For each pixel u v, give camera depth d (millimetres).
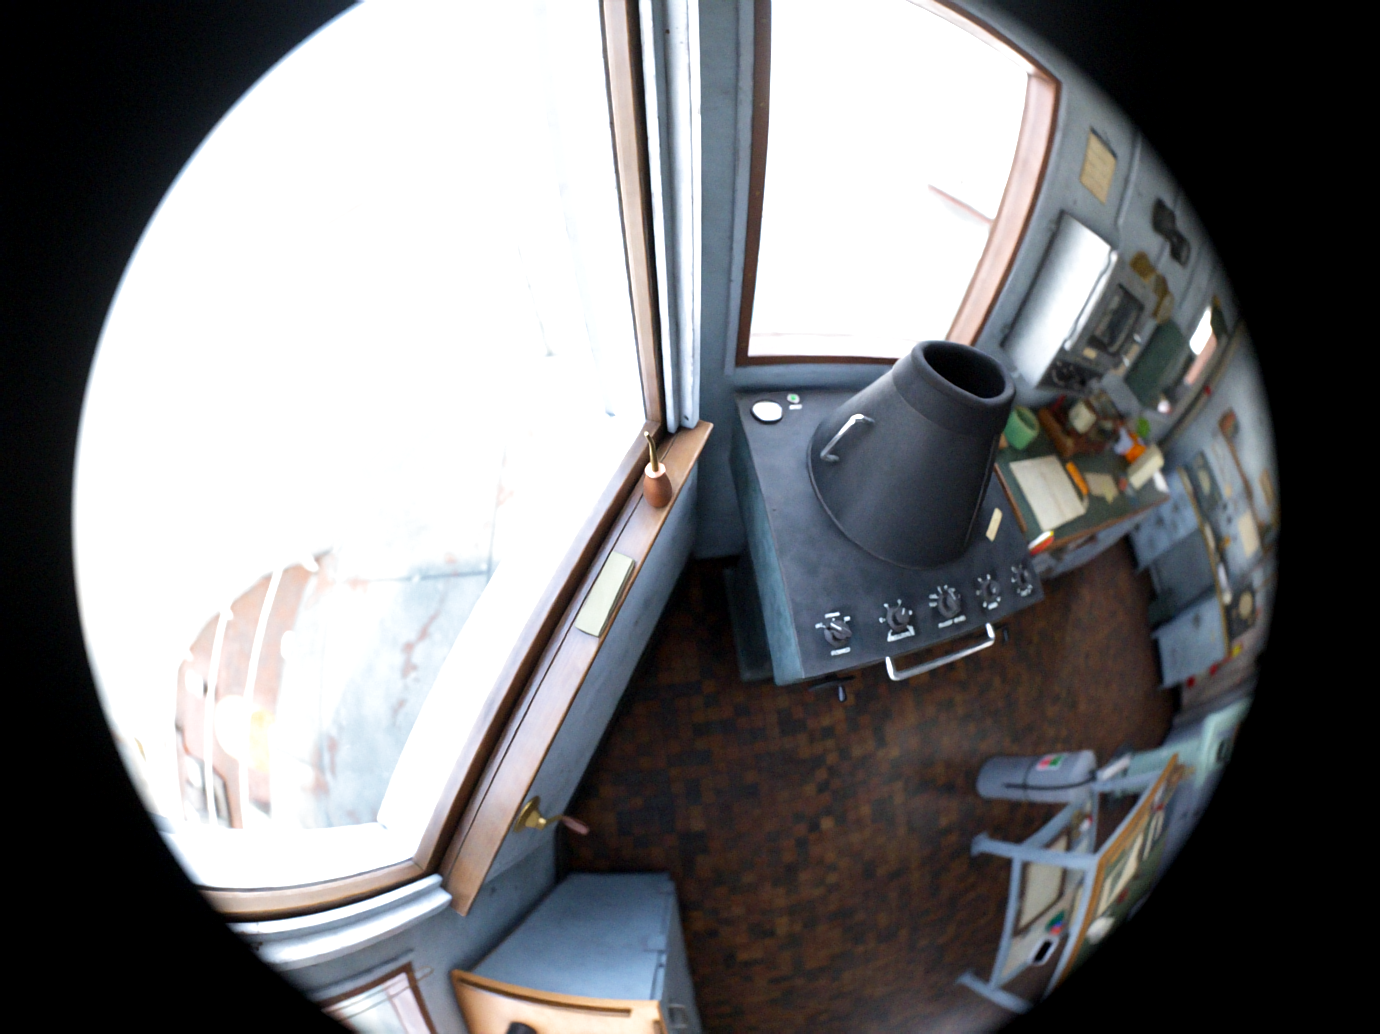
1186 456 894
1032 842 653
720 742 1313
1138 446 752
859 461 584
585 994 307
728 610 1571
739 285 605
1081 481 762
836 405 799
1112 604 1355
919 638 548
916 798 1107
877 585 599
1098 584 1441
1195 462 728
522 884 719
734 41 213
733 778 1240
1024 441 803
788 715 1350
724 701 1392
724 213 487
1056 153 192
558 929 587
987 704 1257
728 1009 615
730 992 684
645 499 617
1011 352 674
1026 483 764
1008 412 439
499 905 566
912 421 485
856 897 908
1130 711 957
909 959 627
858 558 624
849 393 819
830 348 776
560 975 367
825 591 600
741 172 415
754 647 1319
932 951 616
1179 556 1029
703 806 1189
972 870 840
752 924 898
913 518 554
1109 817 625
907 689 1352
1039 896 450
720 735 1327
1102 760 885
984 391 522
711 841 1113
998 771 990
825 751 1265
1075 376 575
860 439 577
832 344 784
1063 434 811
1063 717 1119
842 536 646
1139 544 1363
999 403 416
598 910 730
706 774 1253
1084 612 1376
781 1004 603
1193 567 841
